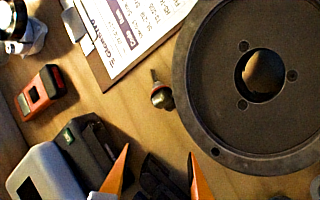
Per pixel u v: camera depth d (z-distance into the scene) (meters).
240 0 0.209
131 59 0.384
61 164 0.383
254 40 0.210
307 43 0.193
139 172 0.422
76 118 0.388
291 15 0.194
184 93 0.241
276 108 0.212
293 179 0.317
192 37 0.228
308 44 0.193
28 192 0.383
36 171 0.365
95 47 0.411
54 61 0.462
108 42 0.397
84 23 0.412
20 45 0.430
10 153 0.502
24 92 0.477
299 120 0.206
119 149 0.432
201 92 0.239
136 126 0.408
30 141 0.537
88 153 0.377
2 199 0.449
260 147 0.224
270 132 0.218
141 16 0.364
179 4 0.336
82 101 0.449
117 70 0.399
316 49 0.191
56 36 0.449
